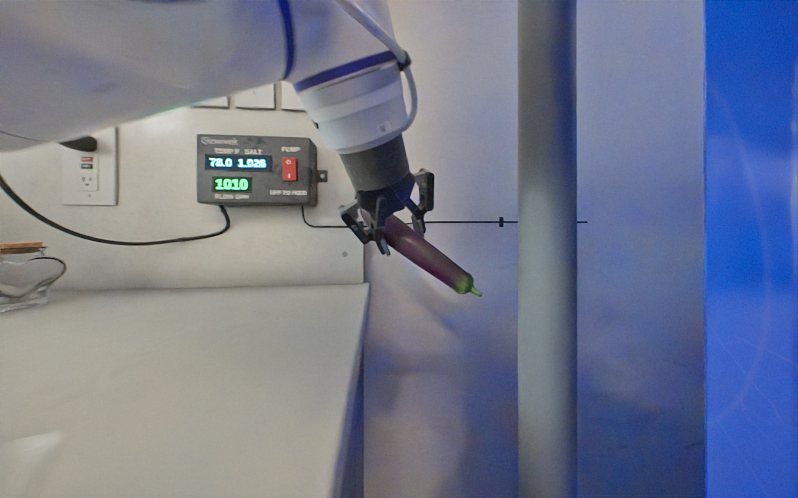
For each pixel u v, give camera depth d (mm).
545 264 127
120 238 367
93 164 359
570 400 124
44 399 135
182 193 375
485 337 437
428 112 428
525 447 137
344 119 169
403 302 423
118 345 195
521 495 141
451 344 431
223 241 381
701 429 479
